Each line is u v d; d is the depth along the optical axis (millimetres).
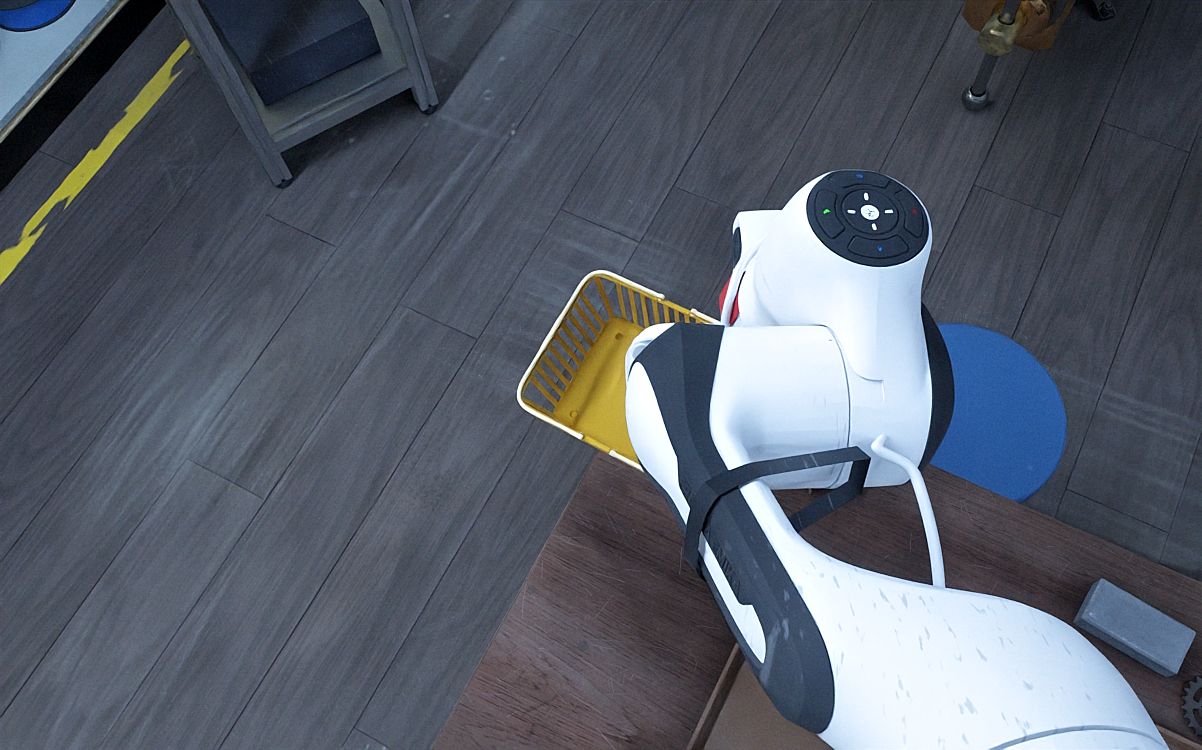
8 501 1994
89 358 2112
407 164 2275
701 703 1080
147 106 2368
